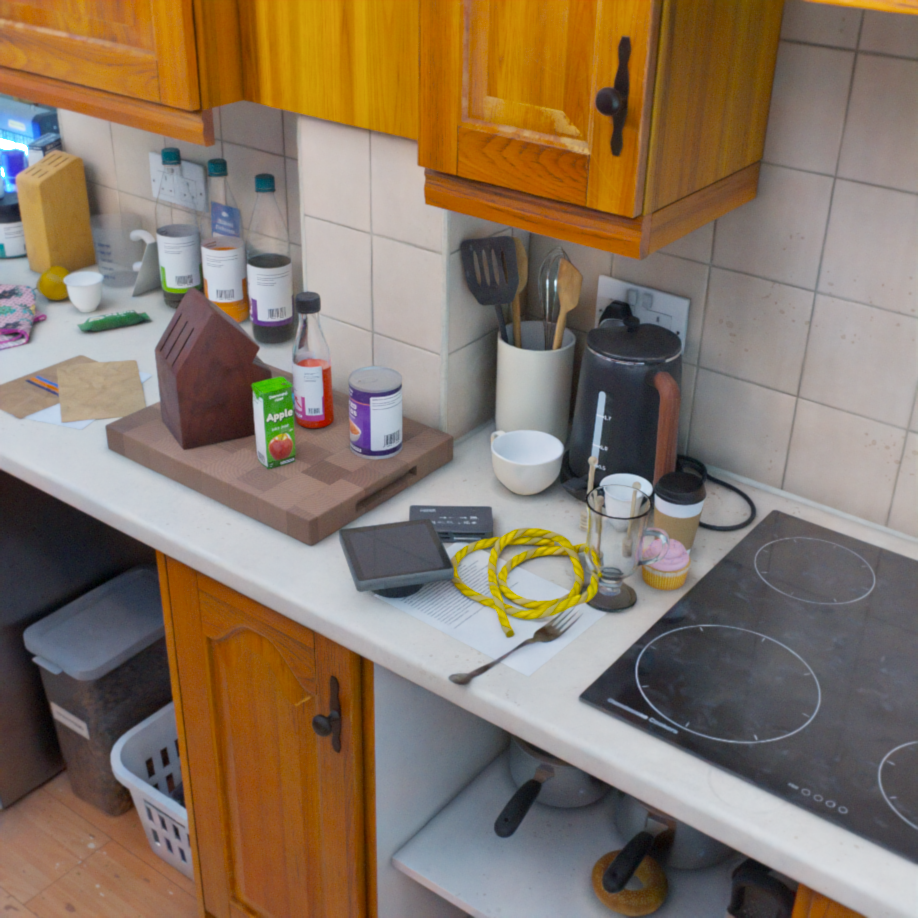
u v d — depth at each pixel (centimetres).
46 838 237.9
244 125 215.3
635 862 160.6
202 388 173.5
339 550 162.7
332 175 179.0
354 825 168.2
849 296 160.3
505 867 173.5
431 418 185.6
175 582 172.1
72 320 226.2
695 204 148.4
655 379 161.7
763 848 121.5
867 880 116.4
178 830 226.4
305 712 165.9
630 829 175.7
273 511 165.2
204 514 169.6
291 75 173.4
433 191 155.1
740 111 150.4
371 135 171.7
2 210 247.9
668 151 138.6
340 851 172.8
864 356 162.2
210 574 162.4
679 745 131.0
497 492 176.5
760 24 147.4
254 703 172.1
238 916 198.9
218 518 168.8
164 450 176.5
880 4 96.6
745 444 178.3
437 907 192.5
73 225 243.7
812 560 162.0
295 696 165.8
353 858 171.4
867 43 146.9
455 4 140.6
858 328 161.2
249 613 164.0
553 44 135.2
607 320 176.3
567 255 180.1
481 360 187.5
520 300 191.1
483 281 175.4
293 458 174.0
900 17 143.6
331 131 175.9
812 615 151.5
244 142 216.9
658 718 134.6
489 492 176.4
